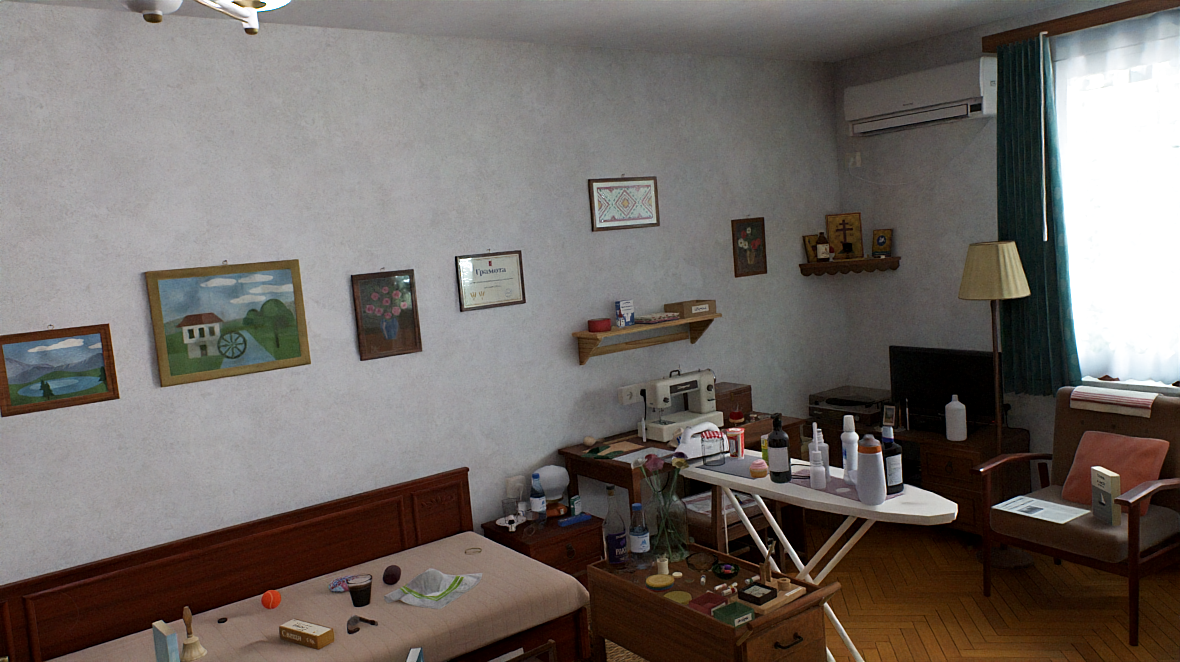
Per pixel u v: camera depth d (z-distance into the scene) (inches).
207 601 127.73
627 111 171.93
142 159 122.50
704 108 183.86
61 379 117.51
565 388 165.61
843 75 205.52
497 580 127.59
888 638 143.52
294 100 134.25
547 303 162.53
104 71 119.55
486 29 146.02
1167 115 148.51
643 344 175.69
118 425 121.94
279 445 134.74
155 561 123.33
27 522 116.33
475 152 152.63
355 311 140.68
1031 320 166.72
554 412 164.33
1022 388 171.36
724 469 126.06
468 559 136.97
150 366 123.96
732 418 173.94
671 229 179.73
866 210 205.13
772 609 101.82
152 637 118.81
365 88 140.70
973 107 174.89
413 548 143.88
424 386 148.53
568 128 163.90
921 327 197.70
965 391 179.73
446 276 150.20
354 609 121.87
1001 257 160.78
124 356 122.04
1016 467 177.87
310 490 137.80
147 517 124.50
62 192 117.19
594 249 168.43
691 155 182.21
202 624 121.49
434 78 147.64
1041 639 139.82
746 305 193.35
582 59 165.21
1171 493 145.53
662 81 176.88
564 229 164.17
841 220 206.42
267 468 133.82
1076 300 164.04
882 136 199.38
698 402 169.92
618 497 174.07
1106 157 158.43
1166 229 150.53
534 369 161.37
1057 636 140.42
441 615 117.24
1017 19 172.92
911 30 178.10
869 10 156.63
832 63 207.14
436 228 148.79
